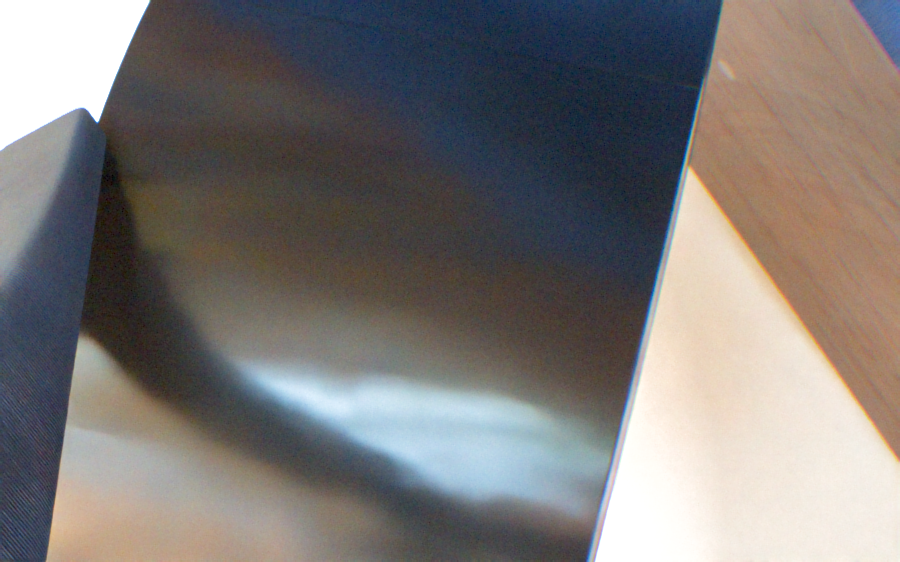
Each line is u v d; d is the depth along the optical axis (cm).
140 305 15.7
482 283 15.0
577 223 14.9
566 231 14.9
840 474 48.6
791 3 32.7
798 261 42.4
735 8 35.2
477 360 14.9
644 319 14.7
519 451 14.9
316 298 15.3
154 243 15.7
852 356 43.6
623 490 48.6
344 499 15.4
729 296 47.9
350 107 15.7
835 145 35.6
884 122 32.7
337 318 15.2
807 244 41.0
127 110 16.0
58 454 12.2
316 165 15.5
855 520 48.8
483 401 14.9
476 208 15.1
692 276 47.8
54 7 46.6
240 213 15.5
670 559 48.9
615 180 15.0
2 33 46.7
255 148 15.7
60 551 16.4
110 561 16.3
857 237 37.9
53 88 46.9
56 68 46.8
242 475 15.6
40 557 11.4
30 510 11.5
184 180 15.7
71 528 16.3
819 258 40.9
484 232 15.1
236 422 15.5
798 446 48.5
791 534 48.9
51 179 14.4
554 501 14.8
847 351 43.7
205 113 15.9
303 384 15.3
